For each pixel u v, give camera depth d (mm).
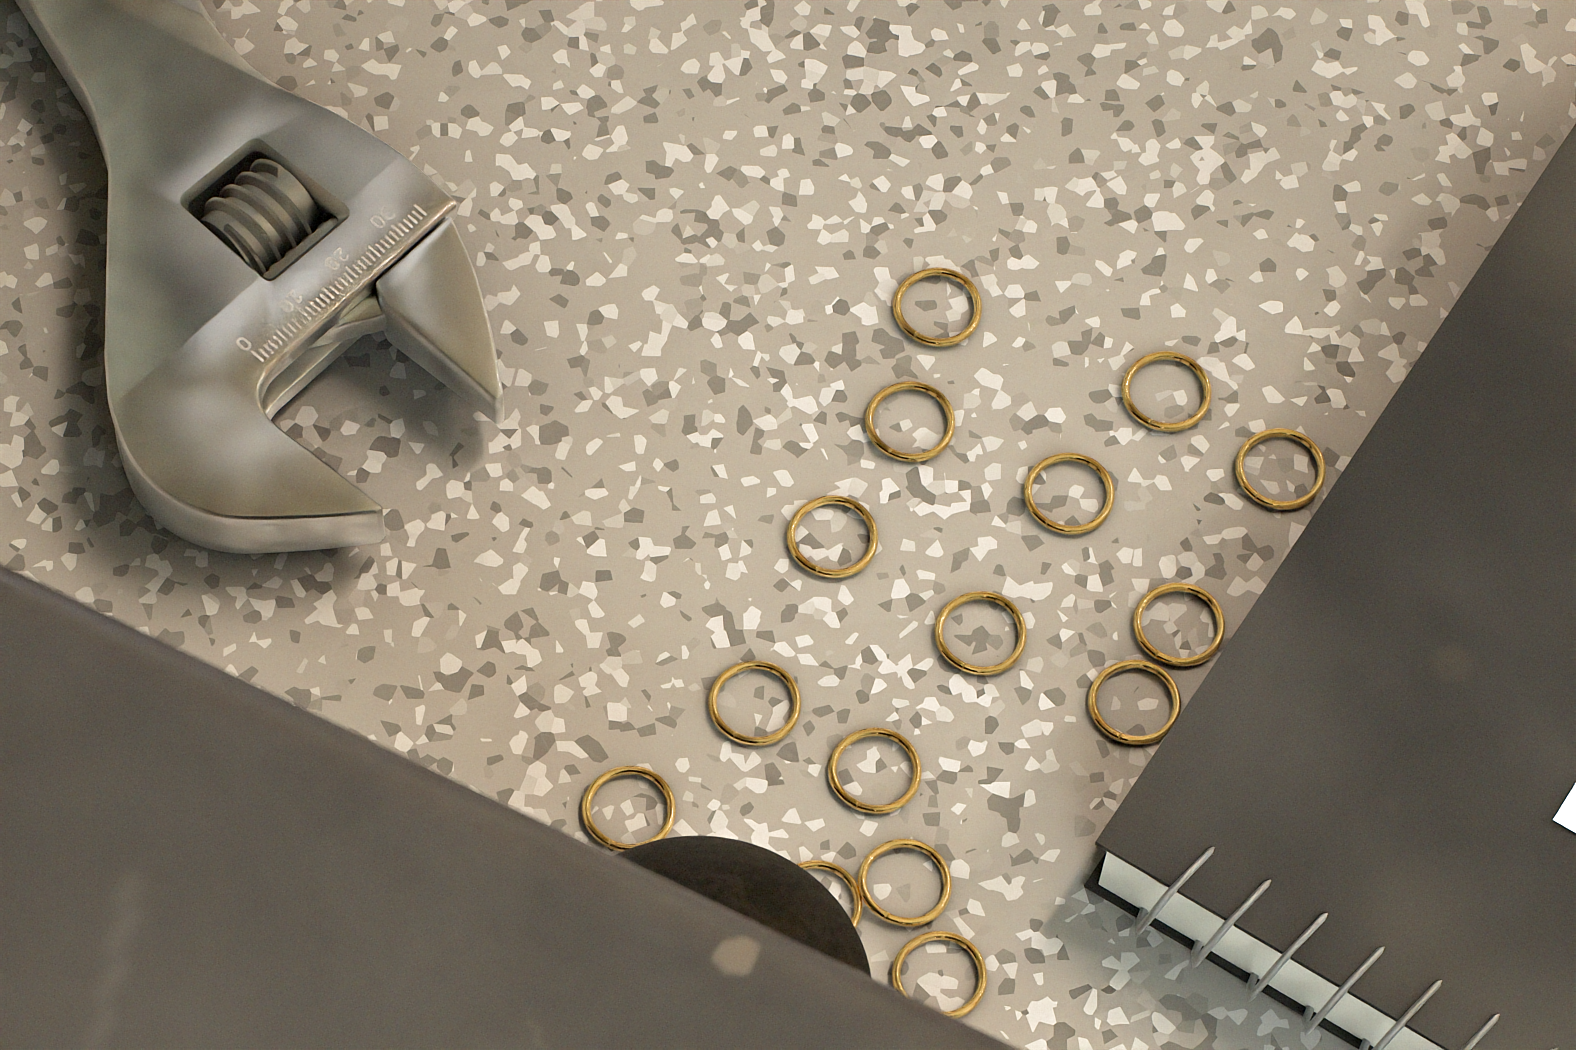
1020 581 575
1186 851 546
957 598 573
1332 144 602
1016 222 597
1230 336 590
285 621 573
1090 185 599
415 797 165
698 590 575
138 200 583
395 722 567
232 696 167
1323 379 588
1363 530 563
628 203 597
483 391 573
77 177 598
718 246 595
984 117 603
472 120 602
